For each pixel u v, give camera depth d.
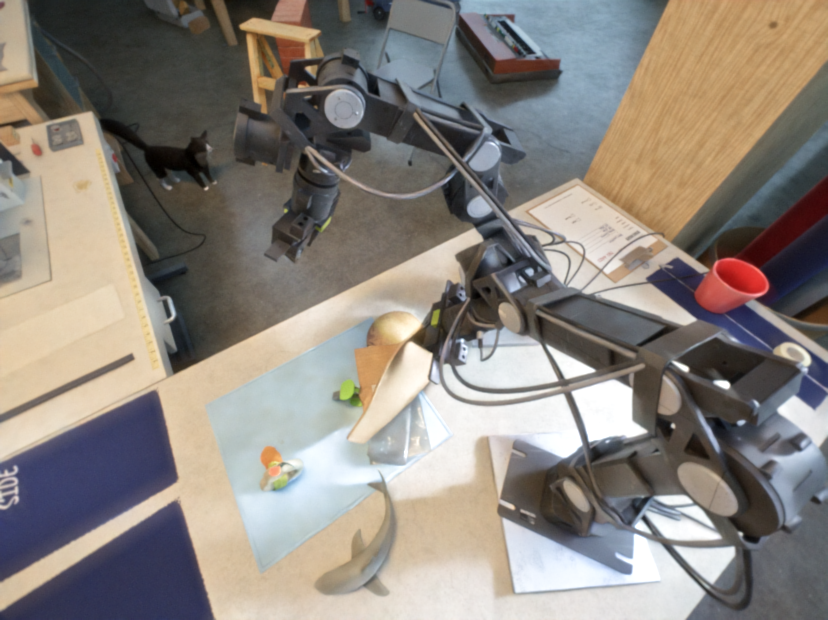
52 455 0.641
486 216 0.565
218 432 0.669
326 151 0.440
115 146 2.330
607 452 0.460
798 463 0.259
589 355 0.352
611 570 0.551
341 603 0.534
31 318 0.803
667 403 0.284
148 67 3.170
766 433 0.271
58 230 0.961
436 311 0.610
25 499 0.601
